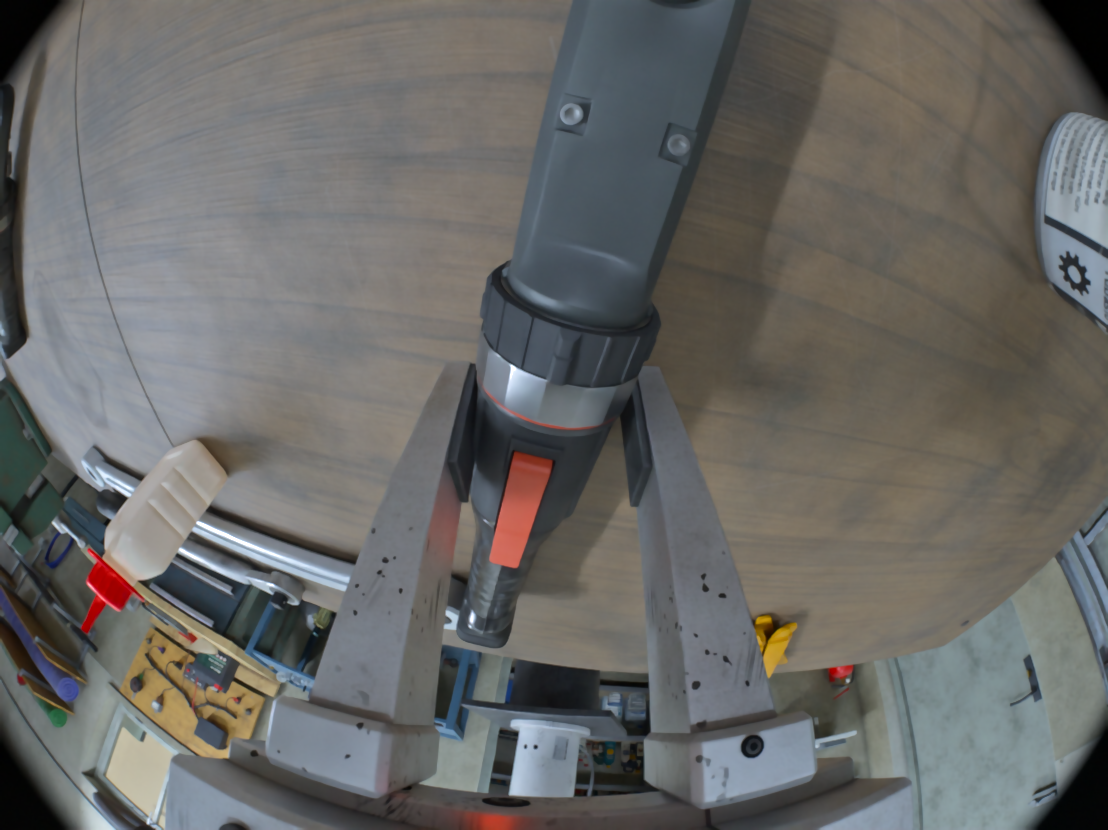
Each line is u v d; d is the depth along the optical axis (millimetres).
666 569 67
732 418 119
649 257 68
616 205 63
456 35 63
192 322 120
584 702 504
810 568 169
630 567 178
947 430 108
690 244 89
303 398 137
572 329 67
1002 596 204
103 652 985
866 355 98
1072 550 498
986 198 58
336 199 90
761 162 74
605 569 181
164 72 58
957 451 113
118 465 226
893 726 1121
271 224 95
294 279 106
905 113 55
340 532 196
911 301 84
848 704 1404
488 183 86
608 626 225
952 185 61
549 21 60
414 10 59
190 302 114
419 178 86
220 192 88
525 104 73
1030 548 154
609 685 3152
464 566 196
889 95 53
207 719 1006
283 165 83
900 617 211
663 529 71
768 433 121
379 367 124
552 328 68
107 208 87
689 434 125
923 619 218
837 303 91
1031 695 477
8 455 206
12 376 201
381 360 122
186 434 168
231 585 1202
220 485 171
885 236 76
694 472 79
